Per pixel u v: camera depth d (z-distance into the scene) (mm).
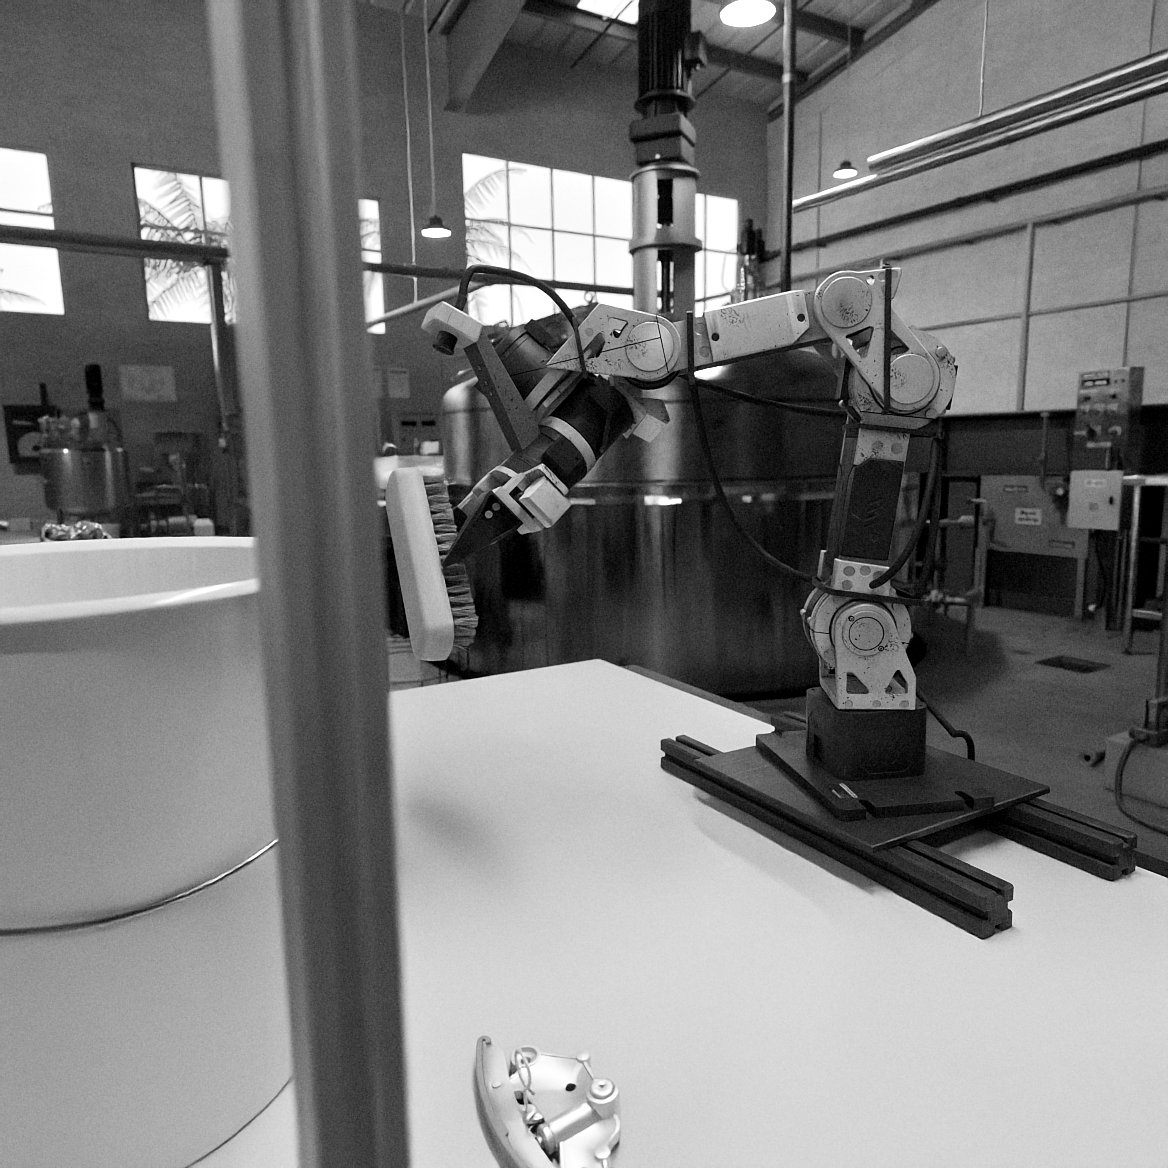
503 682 1204
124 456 8472
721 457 3599
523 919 600
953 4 12196
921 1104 430
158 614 348
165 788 362
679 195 4429
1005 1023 487
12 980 346
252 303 151
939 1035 478
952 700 3567
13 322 9972
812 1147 404
